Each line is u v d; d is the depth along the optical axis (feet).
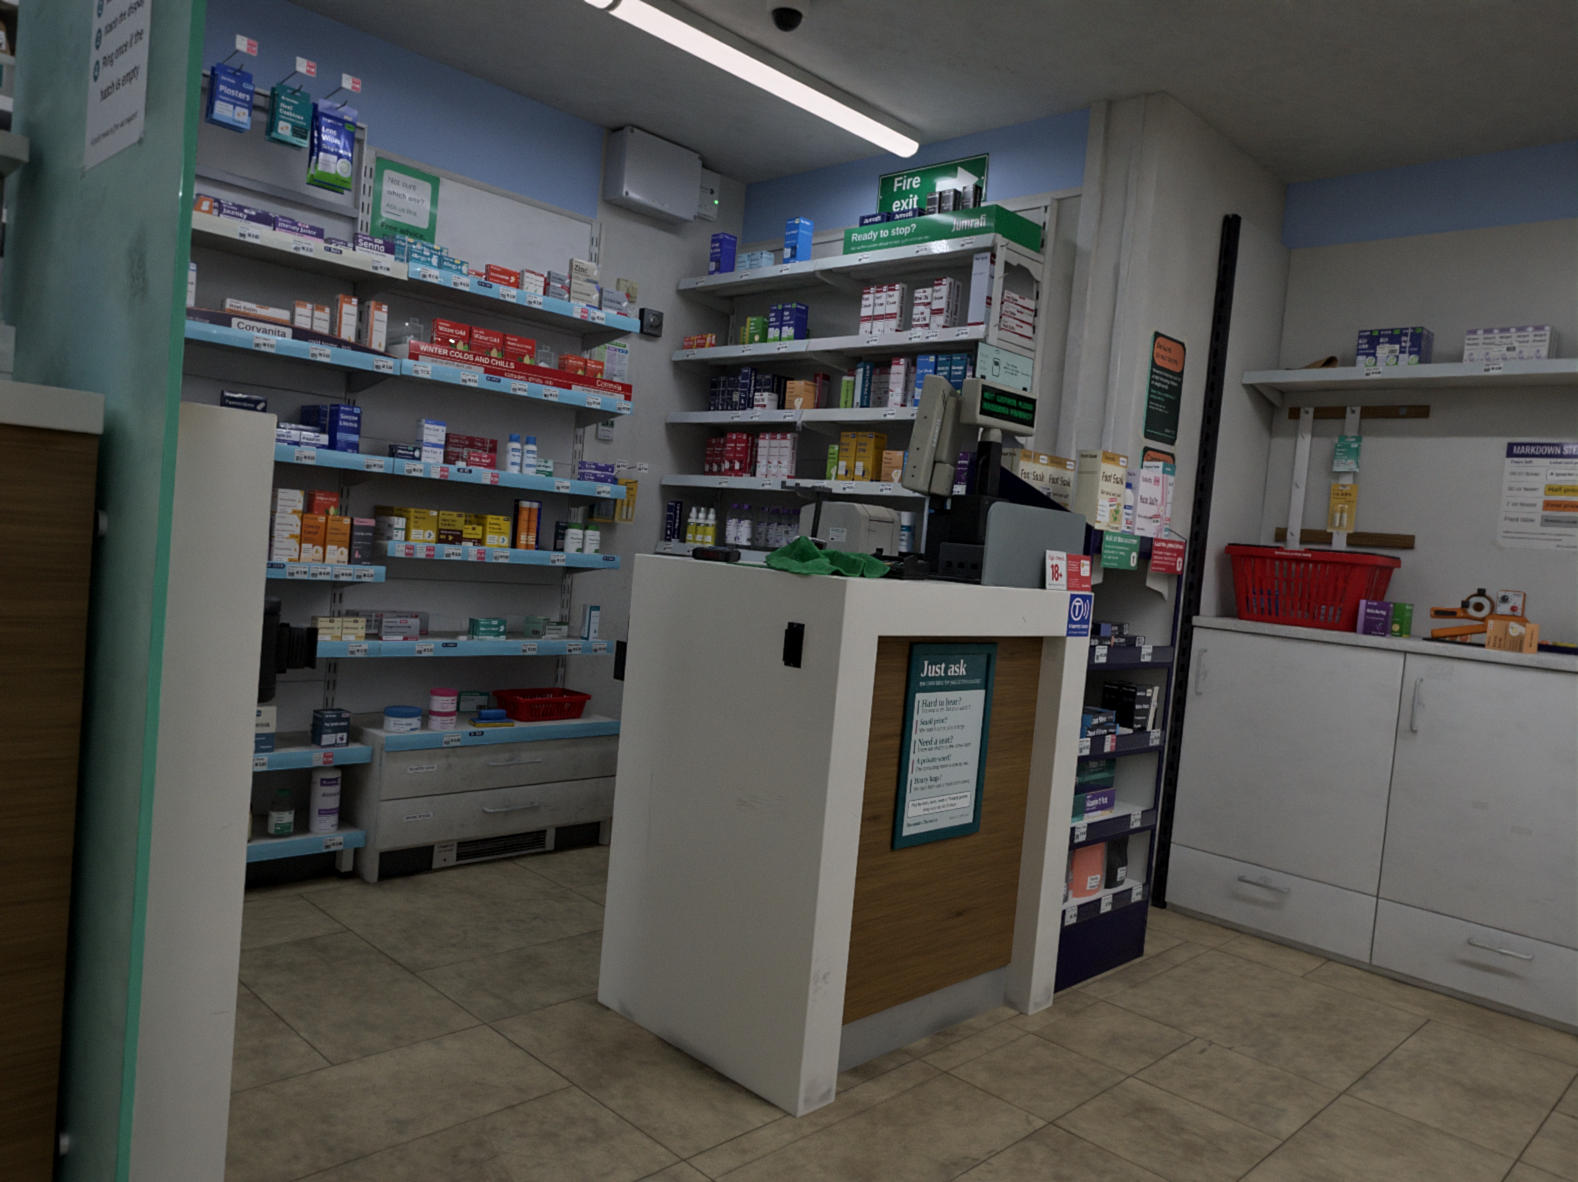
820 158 12.597
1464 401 10.796
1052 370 10.725
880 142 11.289
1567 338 10.236
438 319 10.041
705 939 7.139
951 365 10.454
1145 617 9.899
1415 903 9.675
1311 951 10.317
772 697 6.790
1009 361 8.492
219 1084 3.953
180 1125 3.872
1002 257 10.124
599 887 10.373
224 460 3.770
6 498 3.529
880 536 8.553
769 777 6.787
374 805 9.906
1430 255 11.041
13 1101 3.699
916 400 10.694
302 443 9.335
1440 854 9.554
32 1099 3.737
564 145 11.918
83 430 3.618
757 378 12.841
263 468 3.862
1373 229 11.459
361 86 10.343
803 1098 6.565
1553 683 9.033
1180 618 11.238
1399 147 10.815
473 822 10.514
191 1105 3.892
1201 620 11.025
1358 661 10.053
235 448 3.791
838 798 6.535
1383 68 9.218
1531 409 10.413
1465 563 10.748
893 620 6.741
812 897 6.514
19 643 3.590
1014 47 9.441
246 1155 5.690
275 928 8.695
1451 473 10.854
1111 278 10.325
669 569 7.499
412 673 11.160
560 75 10.909
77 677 3.714
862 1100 6.828
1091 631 9.006
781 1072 6.642
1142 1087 7.336
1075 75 9.873
